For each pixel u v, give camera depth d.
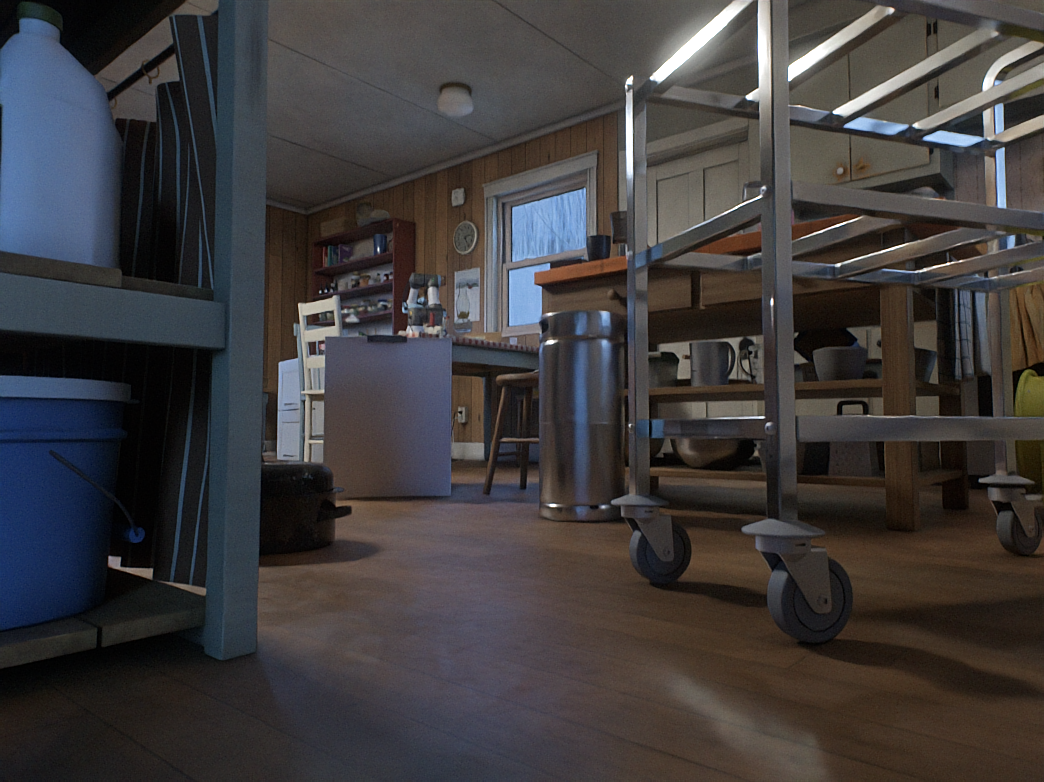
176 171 1.081
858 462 1.867
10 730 0.596
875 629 0.887
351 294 6.568
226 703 0.649
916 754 0.550
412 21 3.935
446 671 0.730
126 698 0.663
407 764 0.530
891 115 3.487
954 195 3.591
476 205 5.747
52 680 0.712
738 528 1.770
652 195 4.850
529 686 0.688
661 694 0.668
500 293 5.608
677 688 0.683
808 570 0.815
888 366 1.767
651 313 2.204
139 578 0.946
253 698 0.660
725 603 1.013
